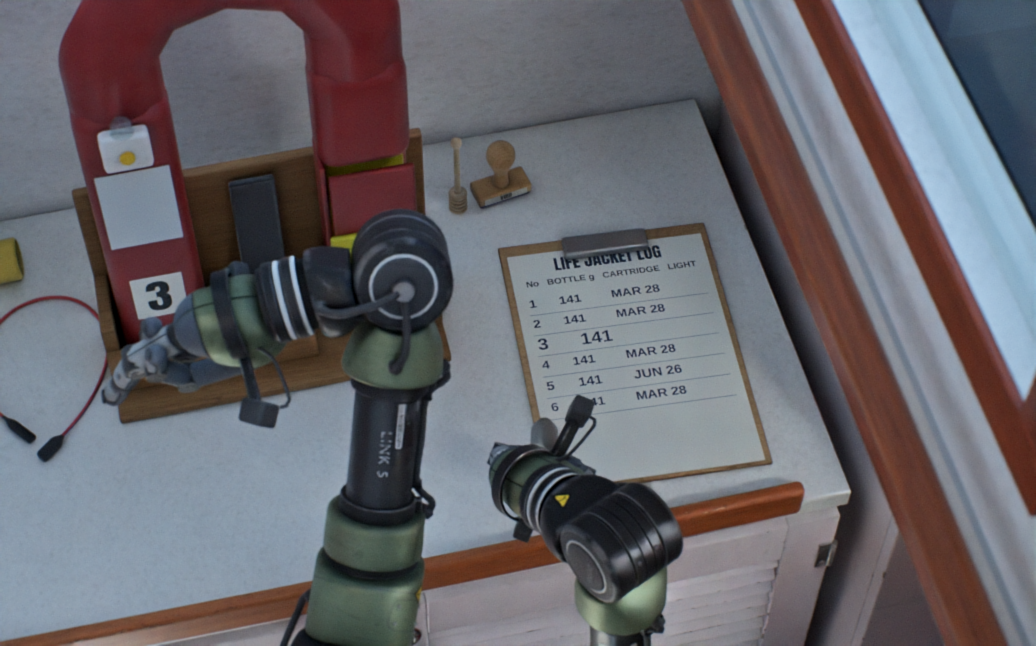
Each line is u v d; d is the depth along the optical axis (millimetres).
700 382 1936
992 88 1280
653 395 1926
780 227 1311
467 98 2095
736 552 1911
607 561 1475
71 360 1960
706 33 1260
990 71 1290
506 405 1927
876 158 1117
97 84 1608
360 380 1394
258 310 1378
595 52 2084
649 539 1490
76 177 2049
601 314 1987
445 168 2114
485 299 2006
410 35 1999
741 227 2064
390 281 1357
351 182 1773
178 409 1912
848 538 2013
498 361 1959
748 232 2181
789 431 1908
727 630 2058
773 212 1321
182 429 1909
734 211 2078
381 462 1423
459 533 1838
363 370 1389
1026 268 1035
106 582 1805
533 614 1924
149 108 1652
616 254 2034
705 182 2102
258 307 1379
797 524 1896
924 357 1119
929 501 1031
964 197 1065
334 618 1447
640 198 2088
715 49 1248
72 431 1907
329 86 1675
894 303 1153
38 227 2065
